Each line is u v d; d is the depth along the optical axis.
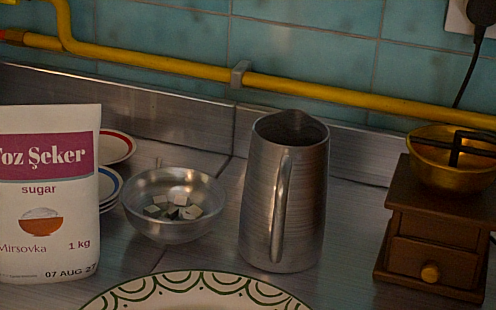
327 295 0.917
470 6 0.966
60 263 0.896
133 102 1.198
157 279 0.887
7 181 0.841
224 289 0.882
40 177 0.844
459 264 0.906
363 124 1.121
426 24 1.034
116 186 1.040
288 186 0.848
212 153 1.190
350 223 1.048
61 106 0.844
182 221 0.931
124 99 1.200
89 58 1.214
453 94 1.062
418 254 0.917
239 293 0.878
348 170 1.136
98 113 0.855
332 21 1.071
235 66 1.109
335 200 1.095
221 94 1.169
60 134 0.846
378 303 0.910
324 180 0.918
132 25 1.166
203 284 0.887
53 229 0.874
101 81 1.200
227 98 1.169
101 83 1.201
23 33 1.179
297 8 1.078
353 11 1.056
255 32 1.112
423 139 0.916
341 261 0.975
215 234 1.010
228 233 1.013
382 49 1.066
